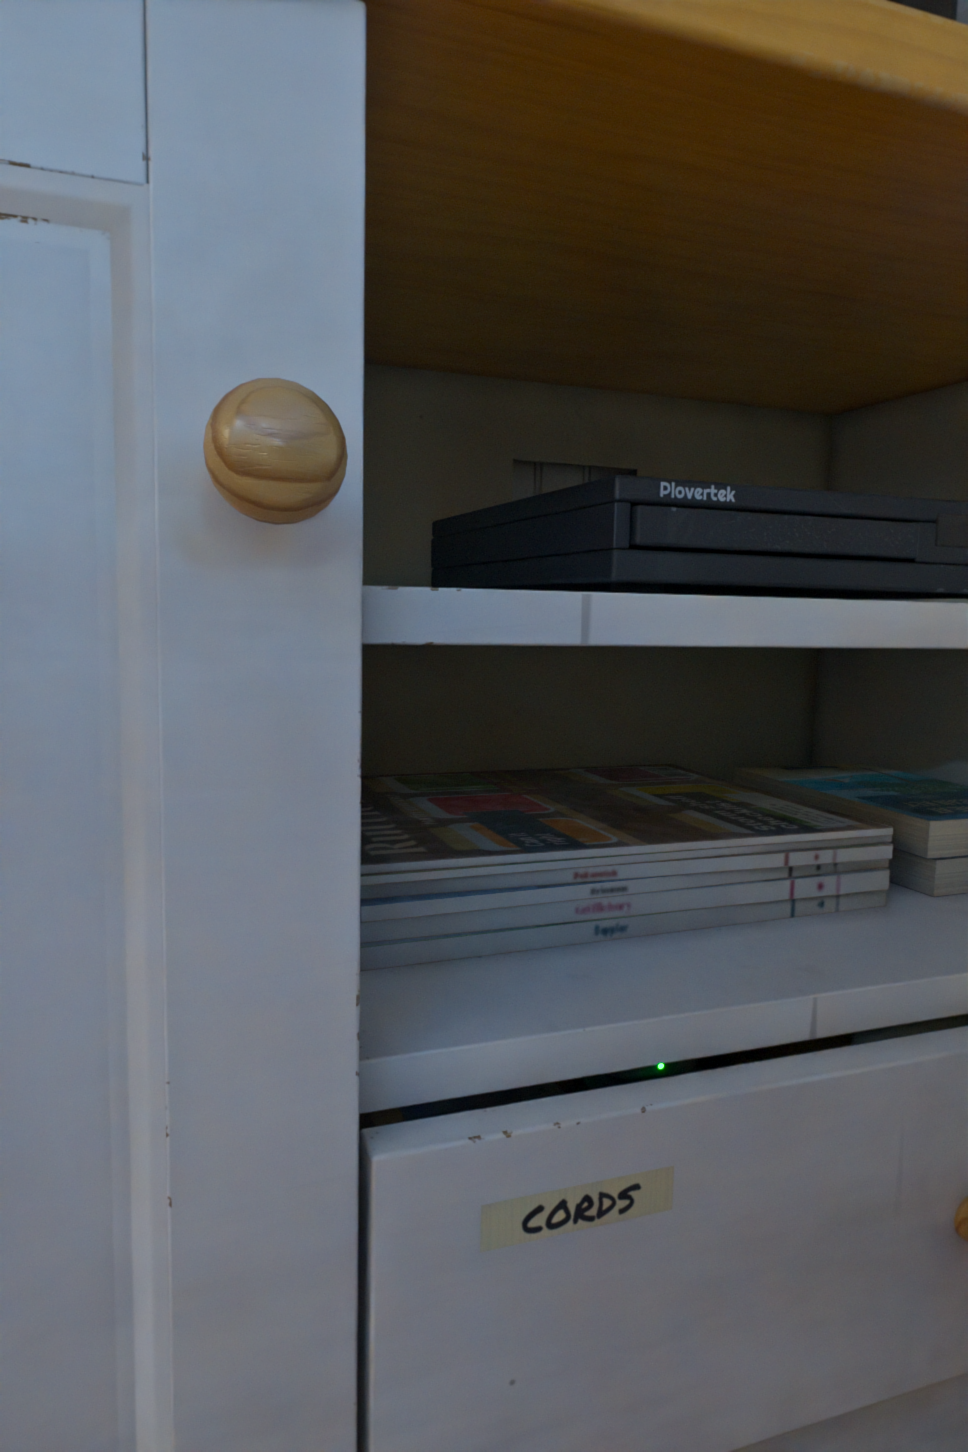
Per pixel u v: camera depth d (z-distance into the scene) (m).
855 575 0.402
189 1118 0.272
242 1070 0.276
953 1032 0.390
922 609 0.378
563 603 0.324
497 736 0.712
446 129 0.330
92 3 0.233
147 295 0.245
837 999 0.378
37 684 0.250
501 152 0.346
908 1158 0.371
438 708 0.693
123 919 0.267
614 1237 0.327
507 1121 0.315
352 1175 0.291
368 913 0.387
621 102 0.311
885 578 0.408
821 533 0.390
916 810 0.533
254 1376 0.288
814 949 0.425
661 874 0.438
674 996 0.370
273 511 0.233
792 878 0.465
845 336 0.563
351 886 0.281
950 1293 0.387
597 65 0.290
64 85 0.233
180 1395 0.280
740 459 0.756
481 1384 0.316
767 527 0.381
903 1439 0.435
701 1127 0.335
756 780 0.646
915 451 0.703
